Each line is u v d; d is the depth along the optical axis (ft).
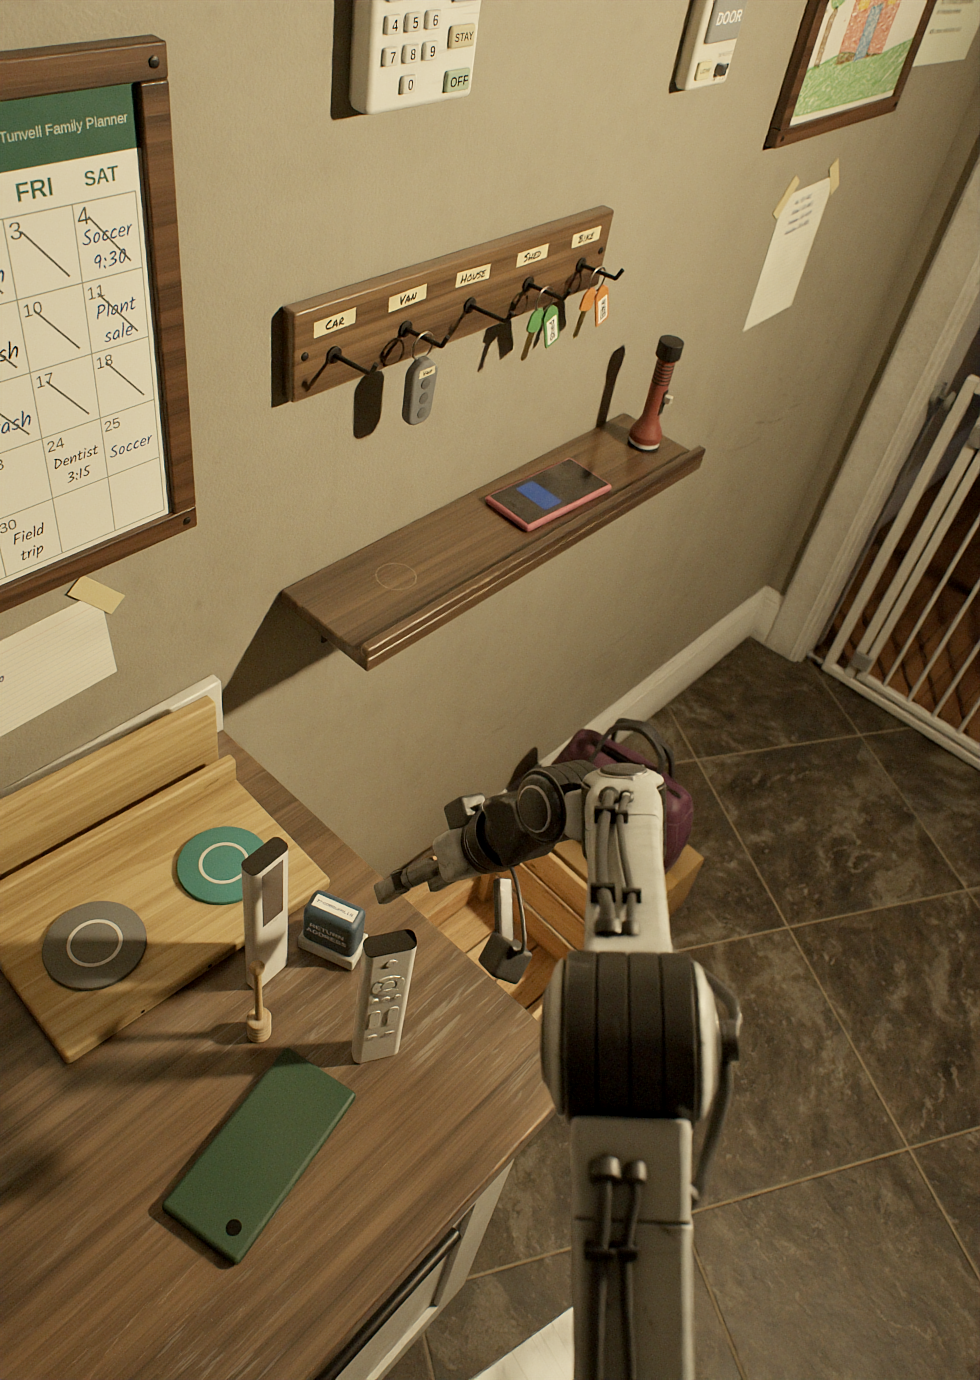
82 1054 2.830
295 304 2.903
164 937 3.063
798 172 4.728
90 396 2.550
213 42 2.322
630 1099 1.323
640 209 3.947
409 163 2.953
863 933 6.532
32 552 2.681
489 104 3.057
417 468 3.805
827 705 7.952
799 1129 5.588
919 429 6.944
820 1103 5.707
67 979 2.915
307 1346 2.451
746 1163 5.420
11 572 2.667
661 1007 1.332
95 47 2.092
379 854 5.485
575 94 3.313
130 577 3.040
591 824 1.895
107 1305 2.452
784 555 7.901
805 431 6.799
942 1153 5.606
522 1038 3.063
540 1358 2.492
